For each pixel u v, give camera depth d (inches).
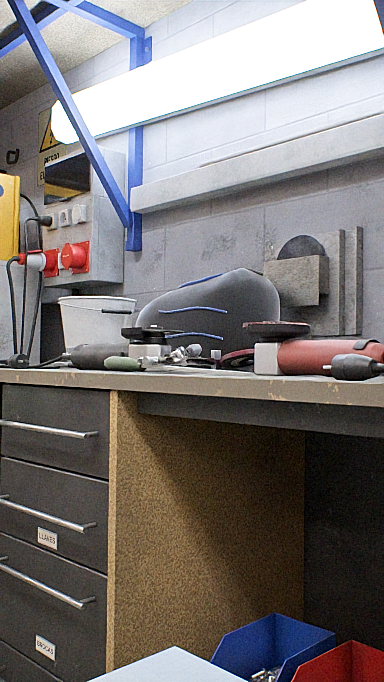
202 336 59.59
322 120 62.73
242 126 70.29
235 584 55.08
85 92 83.33
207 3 74.80
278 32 59.92
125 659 46.79
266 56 61.06
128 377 45.20
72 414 50.94
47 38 85.80
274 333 43.84
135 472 47.65
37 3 77.39
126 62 85.62
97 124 81.80
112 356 50.41
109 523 46.82
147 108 74.69
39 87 101.29
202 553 52.38
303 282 61.40
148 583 48.38
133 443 47.55
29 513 51.92
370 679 47.87
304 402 36.91
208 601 52.79
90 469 48.98
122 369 49.17
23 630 55.40
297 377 40.08
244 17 70.54
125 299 72.44
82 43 87.04
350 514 58.36
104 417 47.89
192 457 51.72
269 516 58.35
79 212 81.98
